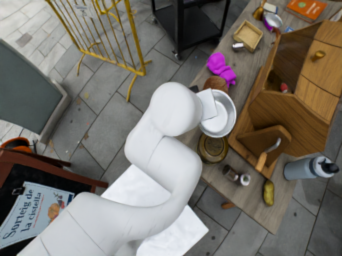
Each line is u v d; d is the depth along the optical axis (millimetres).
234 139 651
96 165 1451
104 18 2005
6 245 620
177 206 202
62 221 141
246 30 831
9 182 587
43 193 757
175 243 619
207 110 366
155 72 1665
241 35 819
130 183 699
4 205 585
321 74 326
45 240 122
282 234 1151
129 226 173
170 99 240
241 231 1212
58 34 2049
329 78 322
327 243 1112
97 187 1396
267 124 482
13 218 620
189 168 243
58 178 874
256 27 847
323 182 1239
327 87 315
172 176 246
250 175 626
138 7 2005
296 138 400
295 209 1198
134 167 716
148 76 1657
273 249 1125
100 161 1459
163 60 1700
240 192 611
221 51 794
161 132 257
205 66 772
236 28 842
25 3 2393
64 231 132
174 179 245
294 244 1120
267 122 475
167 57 1710
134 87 1634
